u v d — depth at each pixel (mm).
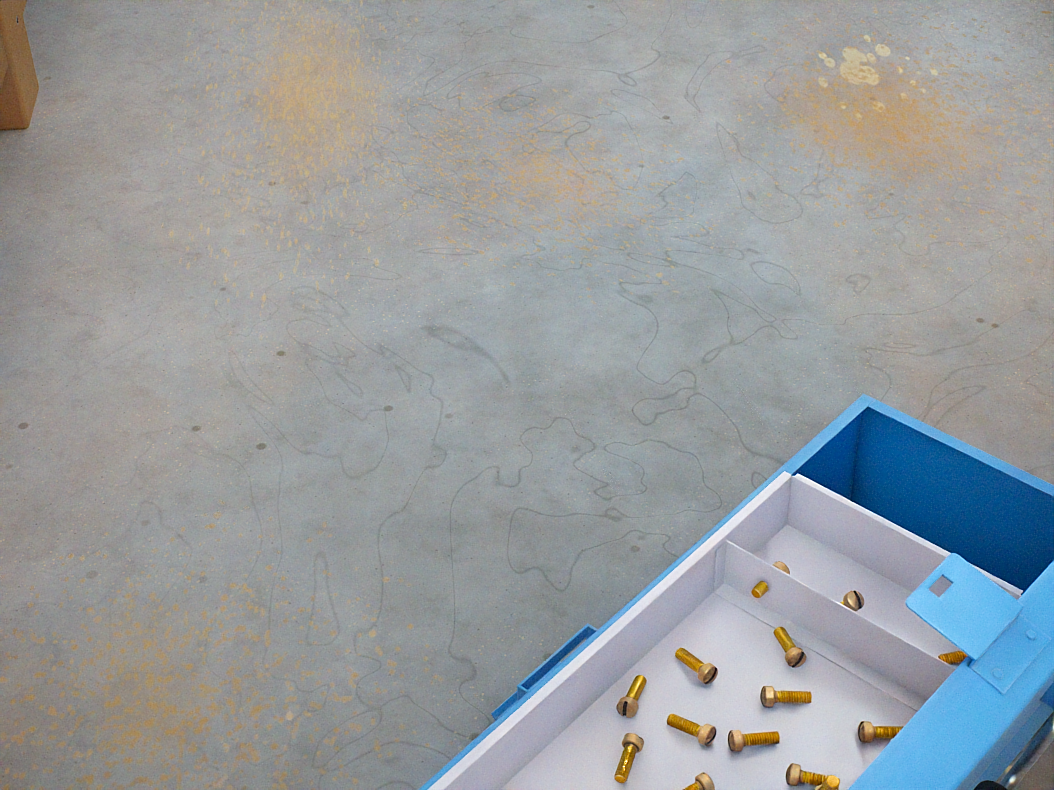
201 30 1599
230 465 1137
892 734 823
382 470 1130
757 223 1339
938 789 585
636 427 1158
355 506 1104
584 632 855
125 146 1445
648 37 1571
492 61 1543
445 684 989
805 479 917
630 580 1049
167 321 1258
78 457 1146
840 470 990
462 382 1198
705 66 1528
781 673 860
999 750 738
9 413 1182
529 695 808
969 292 1265
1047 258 1296
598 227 1339
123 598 1046
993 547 962
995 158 1400
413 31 1589
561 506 1100
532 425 1161
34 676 1000
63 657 1011
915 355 1210
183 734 964
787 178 1387
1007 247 1308
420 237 1334
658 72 1522
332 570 1061
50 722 974
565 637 1015
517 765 813
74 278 1302
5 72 1414
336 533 1086
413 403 1182
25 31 1480
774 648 873
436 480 1122
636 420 1163
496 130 1453
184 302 1276
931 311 1249
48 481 1128
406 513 1098
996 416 1159
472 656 1005
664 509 1096
